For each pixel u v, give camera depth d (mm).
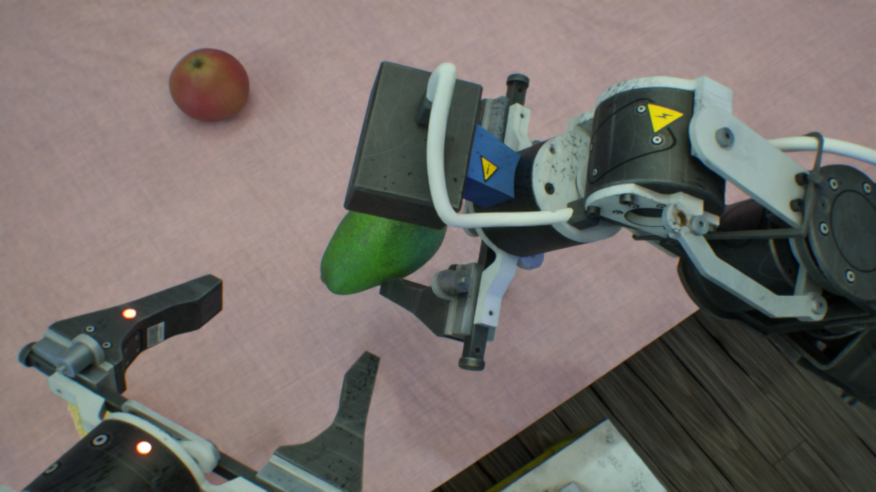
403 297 425
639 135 288
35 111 680
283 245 635
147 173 658
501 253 374
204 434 582
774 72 696
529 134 671
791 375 1367
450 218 310
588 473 858
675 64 698
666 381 1364
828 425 1336
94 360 336
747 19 716
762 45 706
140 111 679
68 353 325
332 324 612
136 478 284
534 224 328
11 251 632
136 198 649
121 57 699
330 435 334
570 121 350
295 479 315
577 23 713
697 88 289
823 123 678
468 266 386
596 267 629
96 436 295
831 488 1298
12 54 702
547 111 679
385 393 593
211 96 623
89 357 331
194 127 673
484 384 596
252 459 576
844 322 328
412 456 577
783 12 720
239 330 610
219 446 579
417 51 701
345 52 700
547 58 699
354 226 442
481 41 705
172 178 656
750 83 691
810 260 298
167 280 624
